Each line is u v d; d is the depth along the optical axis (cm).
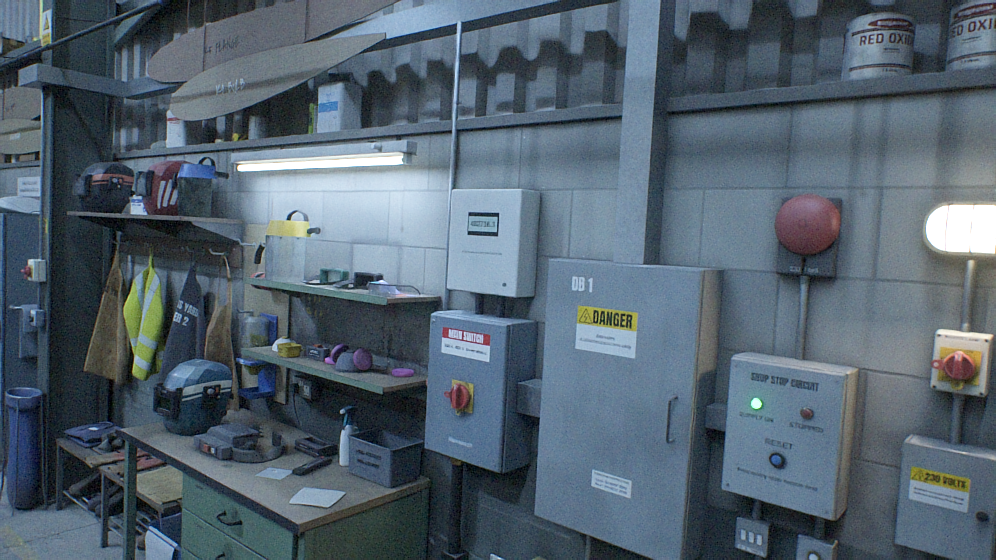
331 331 303.7
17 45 606.5
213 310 370.8
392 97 312.0
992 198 150.3
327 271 285.6
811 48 196.7
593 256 216.1
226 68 352.5
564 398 205.7
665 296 184.2
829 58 190.0
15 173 586.4
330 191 303.0
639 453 189.7
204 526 258.2
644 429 188.7
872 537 166.2
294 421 322.8
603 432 197.1
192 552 264.5
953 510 147.7
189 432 300.2
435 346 238.0
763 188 182.0
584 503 201.5
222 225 341.3
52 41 413.1
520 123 232.4
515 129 235.7
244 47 343.7
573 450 203.8
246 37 342.4
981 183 151.5
